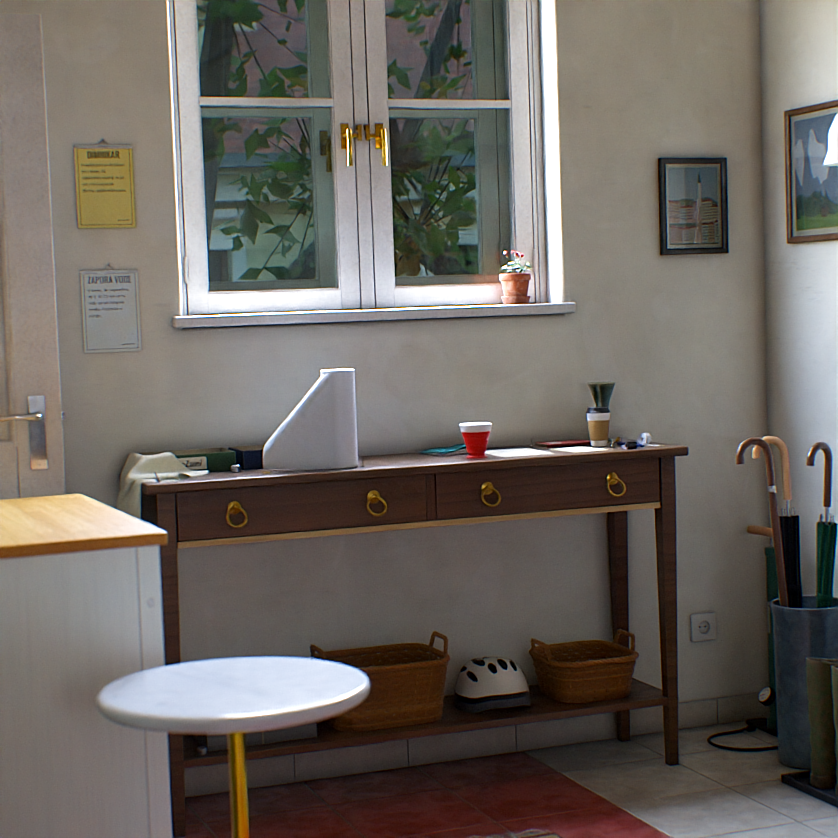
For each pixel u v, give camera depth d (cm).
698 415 497.9
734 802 427.0
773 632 461.1
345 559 461.3
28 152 405.8
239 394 448.4
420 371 466.2
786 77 486.5
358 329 459.2
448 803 434.5
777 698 459.9
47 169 407.4
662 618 460.4
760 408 505.3
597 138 481.7
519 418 477.5
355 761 464.5
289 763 457.8
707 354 497.9
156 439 441.2
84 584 320.1
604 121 482.2
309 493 421.1
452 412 470.2
